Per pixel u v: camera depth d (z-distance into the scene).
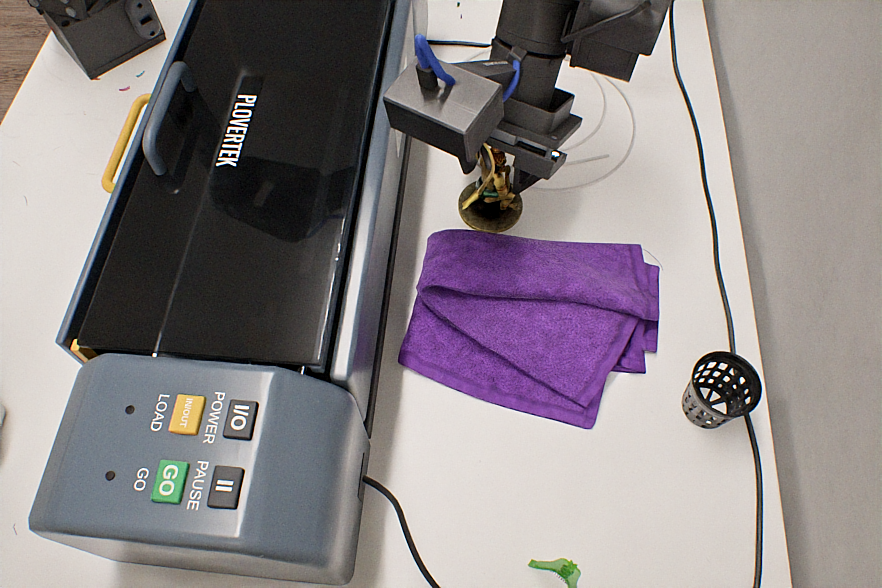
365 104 0.498
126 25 0.706
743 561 0.478
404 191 0.641
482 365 0.547
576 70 0.715
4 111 1.740
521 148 0.540
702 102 0.691
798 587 0.481
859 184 0.440
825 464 0.459
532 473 0.512
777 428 0.537
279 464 0.373
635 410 0.534
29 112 0.700
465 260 0.559
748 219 0.627
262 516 0.357
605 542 0.487
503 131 0.540
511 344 0.539
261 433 0.376
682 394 0.540
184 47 0.546
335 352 0.421
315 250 0.437
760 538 0.481
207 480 0.363
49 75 0.726
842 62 0.470
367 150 0.510
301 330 0.410
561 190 0.635
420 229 0.620
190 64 0.522
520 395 0.537
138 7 0.692
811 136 0.512
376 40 0.531
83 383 0.400
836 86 0.477
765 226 0.588
